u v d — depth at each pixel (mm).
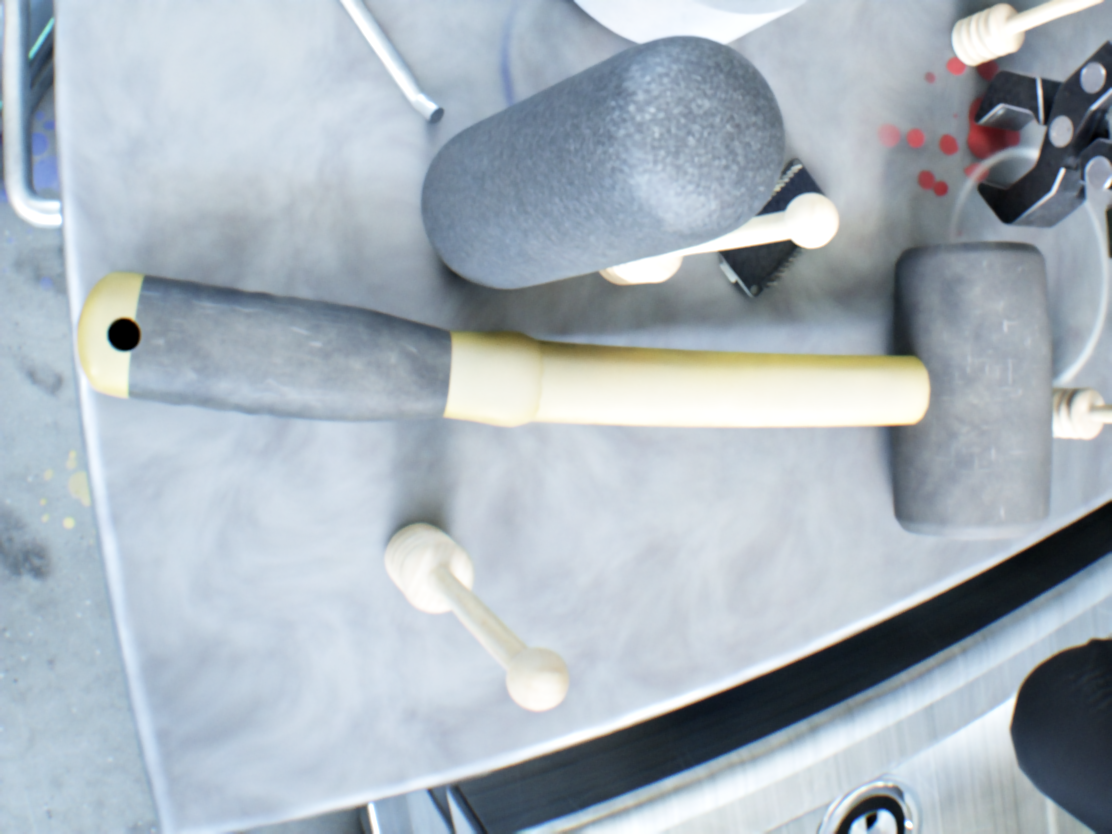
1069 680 68
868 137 364
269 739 216
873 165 362
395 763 227
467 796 268
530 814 253
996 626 335
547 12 322
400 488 256
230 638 222
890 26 386
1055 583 358
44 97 995
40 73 912
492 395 249
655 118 170
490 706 244
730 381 277
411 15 302
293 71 280
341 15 292
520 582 261
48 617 823
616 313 301
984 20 382
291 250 264
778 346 321
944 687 316
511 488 269
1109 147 319
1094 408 334
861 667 326
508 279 252
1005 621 338
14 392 887
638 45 185
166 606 218
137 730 204
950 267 310
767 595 291
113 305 219
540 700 155
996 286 303
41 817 738
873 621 303
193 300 228
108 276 225
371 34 289
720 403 273
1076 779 61
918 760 507
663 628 273
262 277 259
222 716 214
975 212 377
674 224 171
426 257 281
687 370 273
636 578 275
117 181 249
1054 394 354
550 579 265
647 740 297
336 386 233
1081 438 368
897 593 310
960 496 280
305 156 274
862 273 345
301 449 248
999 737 535
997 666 330
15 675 785
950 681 317
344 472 251
